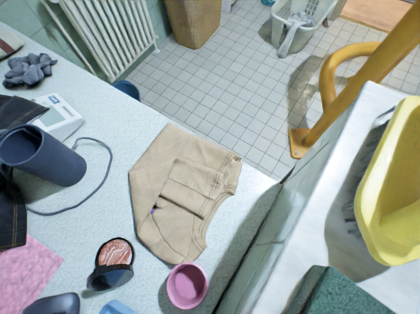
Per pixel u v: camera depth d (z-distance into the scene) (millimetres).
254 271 272
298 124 1556
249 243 426
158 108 1643
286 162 1448
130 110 554
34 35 1102
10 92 588
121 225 445
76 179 472
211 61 1809
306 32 1589
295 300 169
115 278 368
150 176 456
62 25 1184
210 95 1675
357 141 227
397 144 185
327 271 154
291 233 197
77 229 445
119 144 517
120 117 546
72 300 381
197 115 1610
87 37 1206
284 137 1519
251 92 1675
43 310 362
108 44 1333
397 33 703
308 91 1664
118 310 358
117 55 1512
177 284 398
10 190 463
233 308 263
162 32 1853
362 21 1937
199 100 1660
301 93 1661
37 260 421
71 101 571
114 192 473
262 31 1928
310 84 1689
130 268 370
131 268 373
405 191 170
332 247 189
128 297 396
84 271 415
